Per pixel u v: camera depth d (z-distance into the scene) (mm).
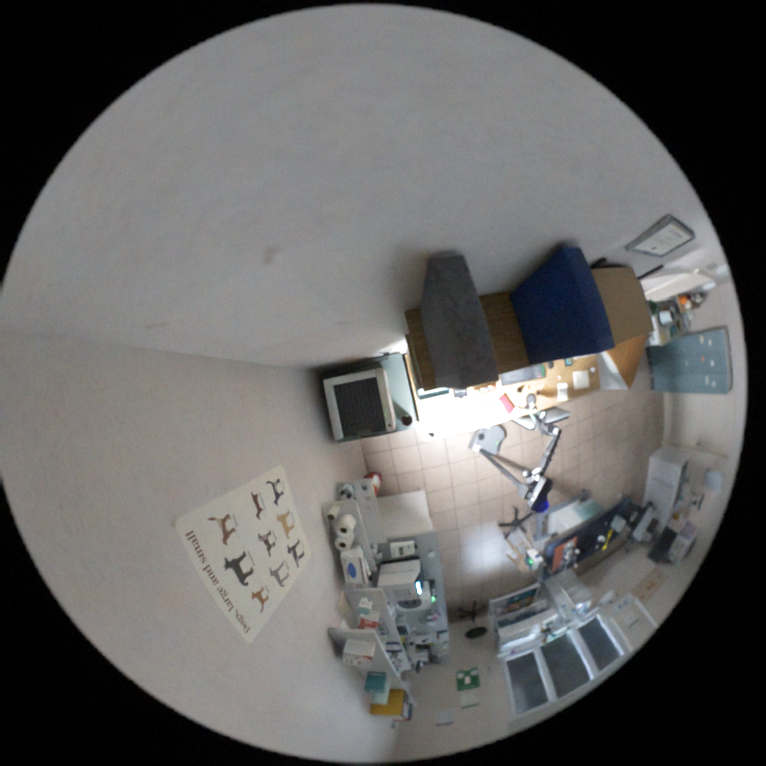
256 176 152
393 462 2471
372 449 2507
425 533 1532
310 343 868
